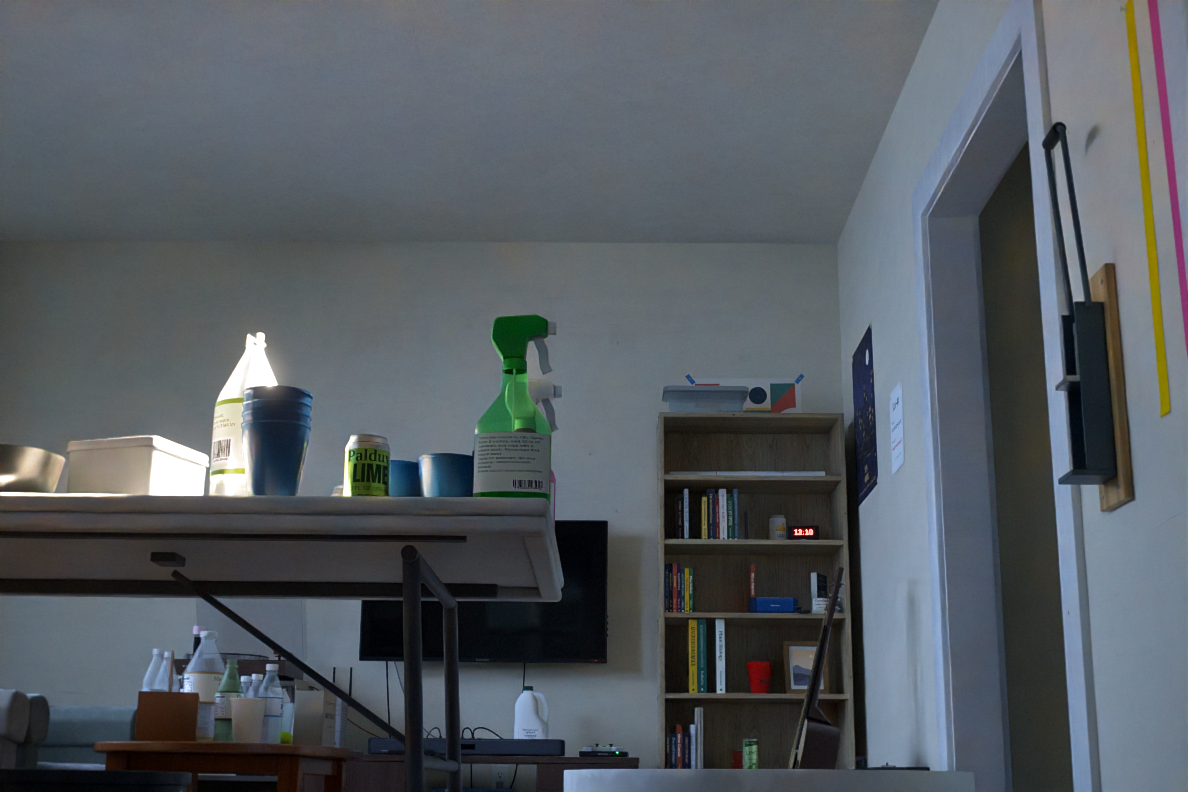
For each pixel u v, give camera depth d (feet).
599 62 15.743
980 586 14.035
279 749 11.448
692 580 18.788
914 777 8.623
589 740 19.191
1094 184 9.797
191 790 13.657
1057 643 14.182
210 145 17.851
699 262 20.825
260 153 18.070
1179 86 8.148
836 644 19.260
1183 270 8.254
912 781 8.607
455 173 18.617
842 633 18.780
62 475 20.159
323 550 7.543
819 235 20.566
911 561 15.656
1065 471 10.184
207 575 8.483
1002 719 13.737
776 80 16.099
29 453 6.857
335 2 14.574
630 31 15.091
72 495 6.566
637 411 20.292
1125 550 9.170
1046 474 14.600
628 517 19.923
